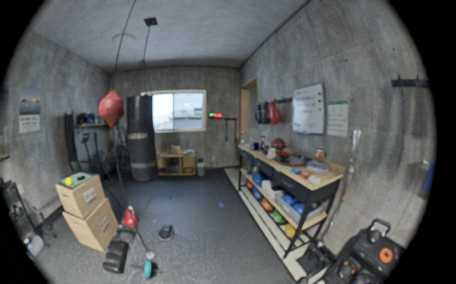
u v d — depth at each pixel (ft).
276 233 3.723
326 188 2.298
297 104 4.133
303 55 3.368
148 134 4.263
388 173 0.959
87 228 1.946
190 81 9.526
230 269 2.475
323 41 2.336
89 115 5.745
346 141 2.276
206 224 4.524
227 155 10.885
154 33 4.735
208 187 7.701
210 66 9.558
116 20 2.901
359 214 1.506
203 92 10.079
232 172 10.091
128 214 4.105
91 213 2.327
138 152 4.083
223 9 3.542
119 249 2.321
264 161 4.173
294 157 3.930
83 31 2.391
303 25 2.829
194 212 5.277
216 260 2.827
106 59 5.783
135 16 3.133
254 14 3.685
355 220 1.562
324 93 2.885
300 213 2.612
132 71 8.515
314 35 2.573
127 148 8.440
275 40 4.714
